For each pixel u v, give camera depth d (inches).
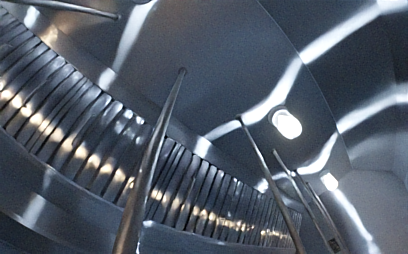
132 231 3.46
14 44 13.19
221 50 23.16
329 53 20.20
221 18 20.73
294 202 46.39
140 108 24.66
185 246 22.32
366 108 23.25
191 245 22.89
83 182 16.77
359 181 39.07
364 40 14.89
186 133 28.75
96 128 19.82
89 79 20.94
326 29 17.42
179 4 19.32
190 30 21.37
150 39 21.51
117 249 2.87
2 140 10.93
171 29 21.08
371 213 29.96
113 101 23.36
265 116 29.48
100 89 21.52
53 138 15.67
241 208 31.73
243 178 34.31
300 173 39.73
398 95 16.36
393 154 26.34
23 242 8.04
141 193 4.65
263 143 32.77
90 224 15.77
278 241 36.92
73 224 14.02
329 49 19.66
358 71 19.12
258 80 25.89
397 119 19.52
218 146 32.24
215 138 31.19
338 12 14.41
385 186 30.64
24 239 8.14
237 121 29.60
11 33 12.83
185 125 29.30
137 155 22.69
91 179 18.63
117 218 17.90
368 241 25.71
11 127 12.09
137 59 22.81
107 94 21.96
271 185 14.98
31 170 12.78
